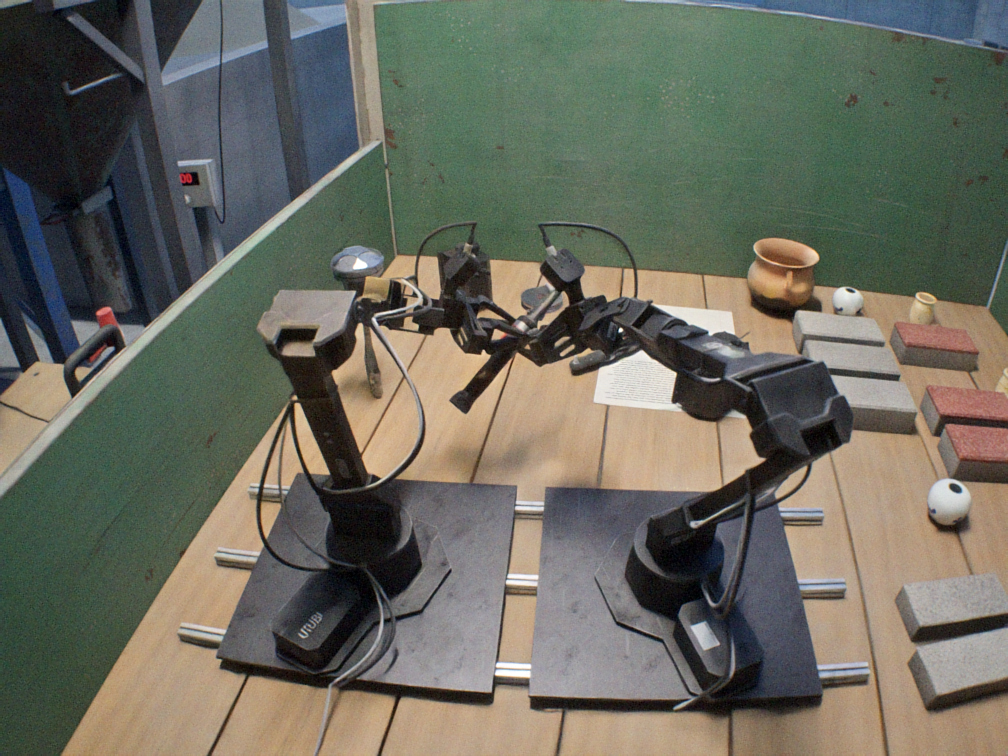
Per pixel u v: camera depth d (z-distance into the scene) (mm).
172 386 980
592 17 1458
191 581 975
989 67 1288
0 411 1384
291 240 1314
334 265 1199
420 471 1182
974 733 700
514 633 905
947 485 992
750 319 1583
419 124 1689
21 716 655
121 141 1792
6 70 1284
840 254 1658
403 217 1850
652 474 1159
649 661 829
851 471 1138
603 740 766
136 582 904
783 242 1604
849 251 1647
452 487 1109
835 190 1567
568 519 1044
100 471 825
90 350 1213
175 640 882
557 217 1767
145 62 1409
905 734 719
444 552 983
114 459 853
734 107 1511
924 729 719
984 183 1449
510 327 1051
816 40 1372
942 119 1393
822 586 912
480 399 1350
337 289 1557
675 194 1667
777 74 1441
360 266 1185
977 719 715
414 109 1668
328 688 791
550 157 1677
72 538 769
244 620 888
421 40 1560
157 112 1495
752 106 1499
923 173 1482
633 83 1530
